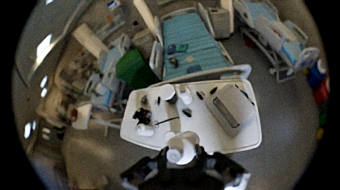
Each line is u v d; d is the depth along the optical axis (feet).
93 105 4.072
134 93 2.410
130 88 7.402
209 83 1.778
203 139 1.308
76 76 11.229
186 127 1.513
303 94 1.716
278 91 3.001
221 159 0.274
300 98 1.844
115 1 3.743
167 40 5.309
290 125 1.841
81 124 3.016
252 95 1.297
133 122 1.951
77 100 12.902
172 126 1.610
